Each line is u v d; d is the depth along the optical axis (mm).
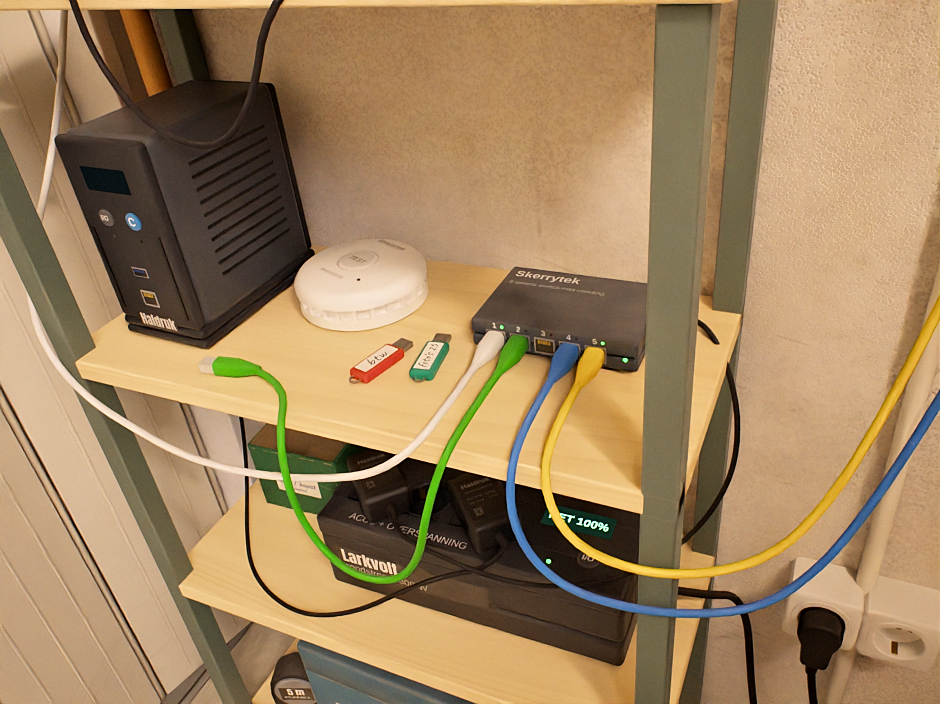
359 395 556
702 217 359
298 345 618
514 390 544
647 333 391
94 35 682
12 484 774
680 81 318
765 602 486
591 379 529
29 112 704
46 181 617
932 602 685
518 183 645
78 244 773
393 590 728
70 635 859
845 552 714
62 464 827
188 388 585
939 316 408
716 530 730
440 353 576
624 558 640
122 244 591
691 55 311
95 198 576
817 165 541
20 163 711
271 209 654
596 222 635
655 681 545
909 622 673
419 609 730
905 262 552
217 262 610
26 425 785
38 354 774
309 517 841
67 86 723
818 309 598
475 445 500
